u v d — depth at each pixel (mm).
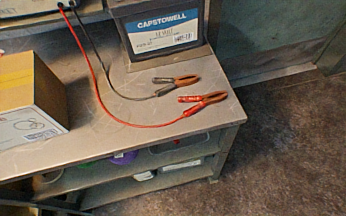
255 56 1502
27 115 486
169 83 655
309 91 1606
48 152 565
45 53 753
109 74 688
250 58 1507
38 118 505
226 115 586
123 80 672
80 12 580
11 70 515
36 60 543
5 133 517
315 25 1386
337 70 1632
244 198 1266
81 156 553
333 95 1576
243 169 1349
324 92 1593
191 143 865
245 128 1487
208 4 892
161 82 646
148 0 538
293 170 1329
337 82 1629
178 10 585
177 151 853
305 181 1293
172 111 603
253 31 1297
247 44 1381
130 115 606
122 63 709
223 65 1500
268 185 1294
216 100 595
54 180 817
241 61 1511
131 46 645
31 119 501
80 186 811
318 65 1688
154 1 543
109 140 571
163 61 698
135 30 602
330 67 1586
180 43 683
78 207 1133
